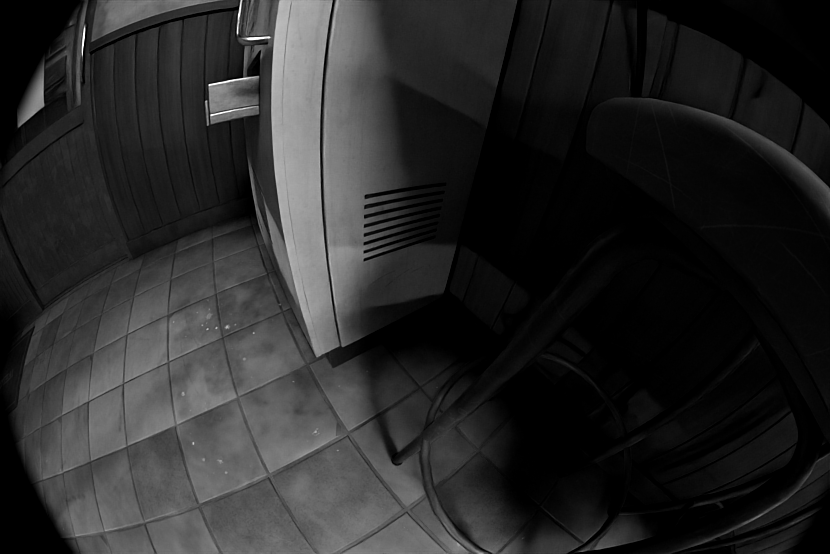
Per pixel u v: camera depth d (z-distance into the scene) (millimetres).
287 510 302
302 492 339
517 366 140
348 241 367
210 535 190
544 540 314
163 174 597
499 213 485
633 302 334
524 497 394
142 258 645
